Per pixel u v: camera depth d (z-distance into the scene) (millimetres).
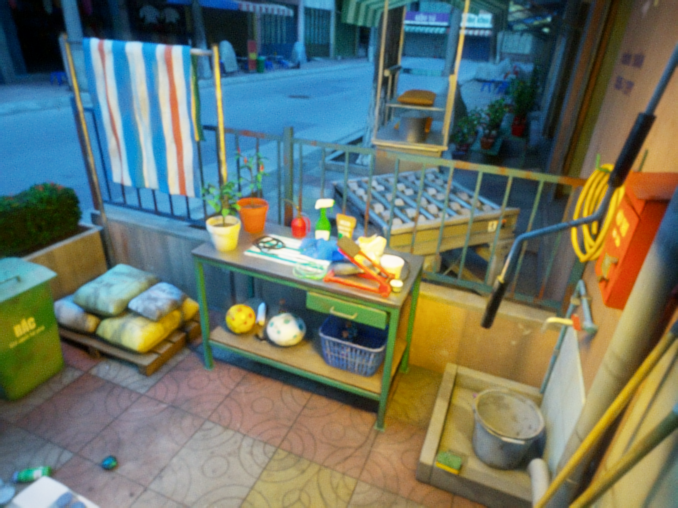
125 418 2147
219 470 1924
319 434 2124
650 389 1066
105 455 1959
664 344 966
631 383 1034
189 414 2190
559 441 1732
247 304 2699
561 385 1920
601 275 1210
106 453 1969
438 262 2654
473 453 2030
